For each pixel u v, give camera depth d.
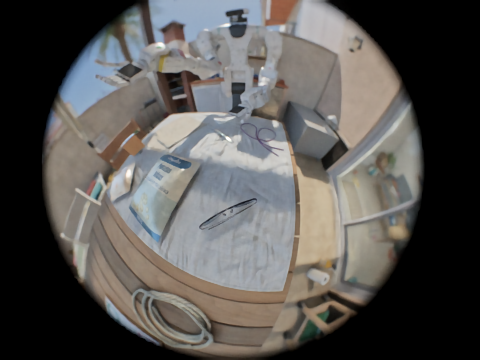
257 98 0.358
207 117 0.506
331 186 0.963
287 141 0.376
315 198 0.896
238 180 0.269
